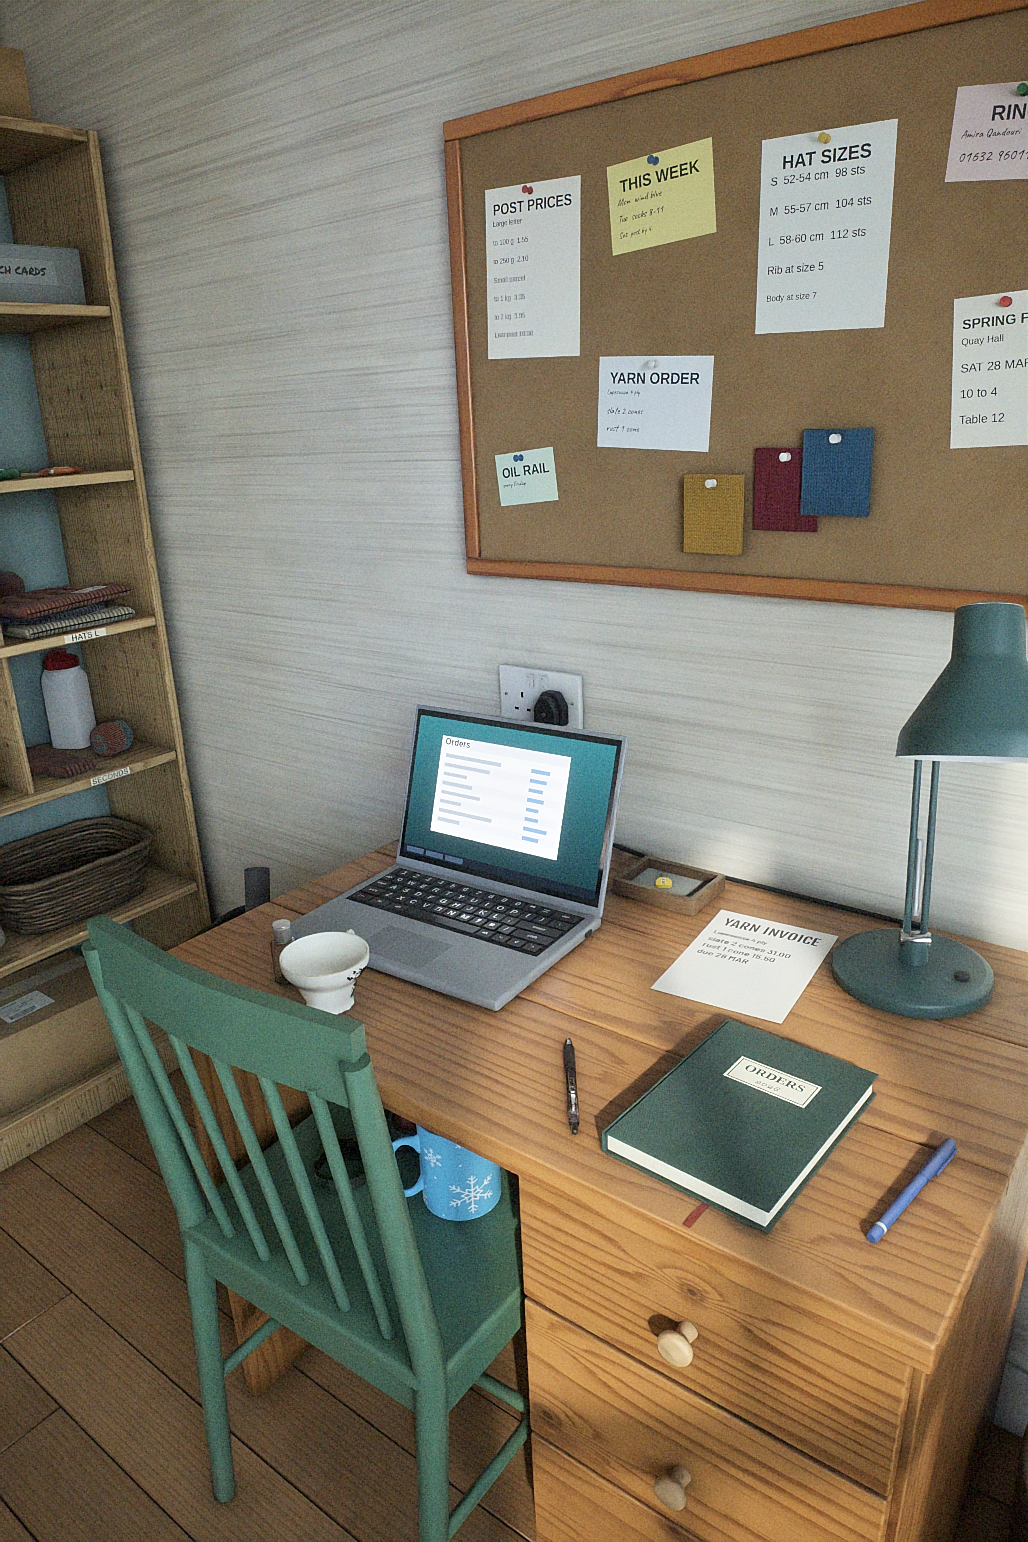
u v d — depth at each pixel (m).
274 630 1.846
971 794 1.162
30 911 1.944
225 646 1.950
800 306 1.107
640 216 1.188
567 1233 0.902
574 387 1.311
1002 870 1.165
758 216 1.106
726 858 1.393
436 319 1.428
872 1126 0.885
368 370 1.532
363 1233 0.951
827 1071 0.923
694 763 1.381
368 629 1.695
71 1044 2.031
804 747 1.275
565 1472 1.017
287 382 1.645
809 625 1.224
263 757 1.978
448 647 1.596
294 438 1.672
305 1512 1.294
